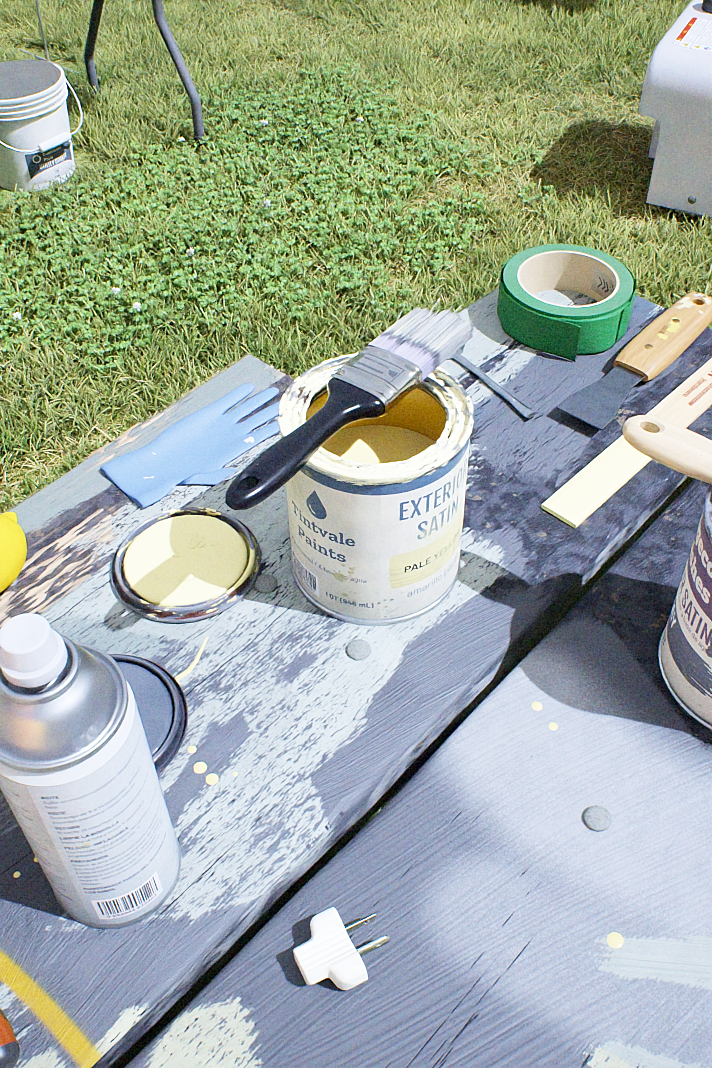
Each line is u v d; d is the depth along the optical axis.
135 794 0.450
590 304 0.805
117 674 0.438
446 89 2.798
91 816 0.436
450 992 0.489
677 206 2.374
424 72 2.897
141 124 2.689
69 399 1.916
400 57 2.985
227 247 2.287
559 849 0.538
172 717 0.589
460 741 0.583
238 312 2.114
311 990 0.490
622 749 0.578
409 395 0.640
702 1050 0.468
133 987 0.492
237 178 2.503
